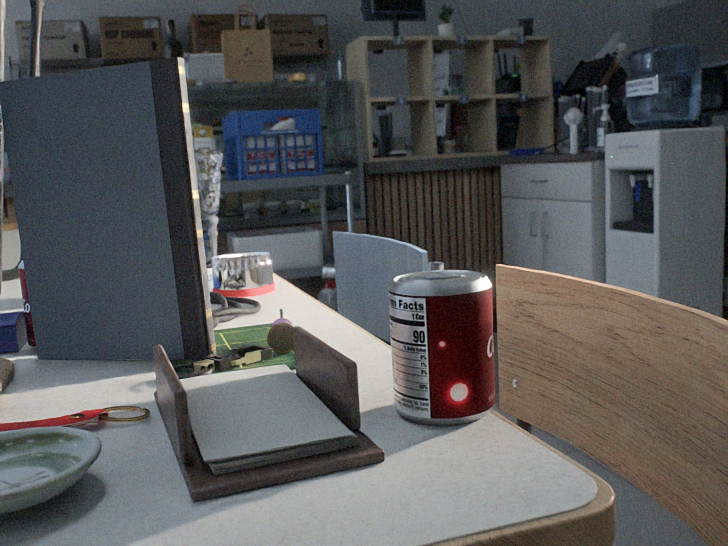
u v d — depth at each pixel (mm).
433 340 443
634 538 1690
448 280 456
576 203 2946
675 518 1769
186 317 632
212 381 523
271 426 425
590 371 681
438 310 439
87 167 632
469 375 448
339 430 414
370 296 1233
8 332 711
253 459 389
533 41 3645
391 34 6270
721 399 496
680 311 544
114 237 637
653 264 2592
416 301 443
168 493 380
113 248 639
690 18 6566
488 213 3658
